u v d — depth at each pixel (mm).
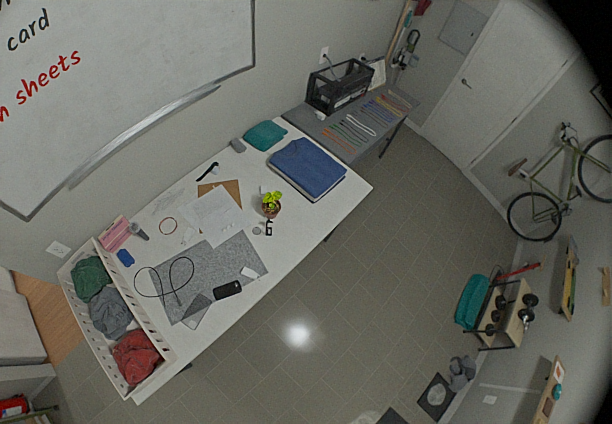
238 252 1020
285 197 1129
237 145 1182
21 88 332
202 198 1114
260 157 1217
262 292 964
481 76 1381
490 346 1420
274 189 1144
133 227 889
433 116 2151
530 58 857
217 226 1059
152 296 938
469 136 1934
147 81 631
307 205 1116
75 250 910
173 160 1035
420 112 2255
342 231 1951
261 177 1169
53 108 450
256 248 1032
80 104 513
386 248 1904
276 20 752
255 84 1015
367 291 1769
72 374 1432
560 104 852
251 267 997
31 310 1593
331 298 1748
